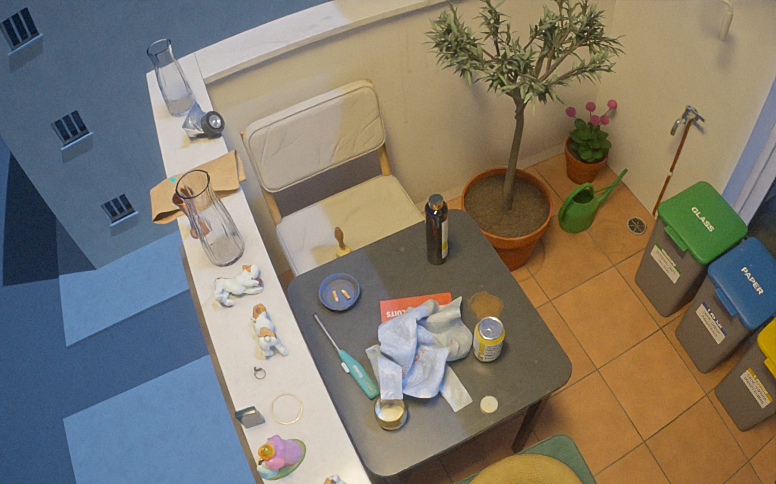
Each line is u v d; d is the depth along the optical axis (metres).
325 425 0.890
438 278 1.393
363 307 1.360
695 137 1.879
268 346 0.929
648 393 1.900
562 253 2.267
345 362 1.265
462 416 1.193
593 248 2.271
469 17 1.729
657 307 2.069
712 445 1.751
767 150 1.727
